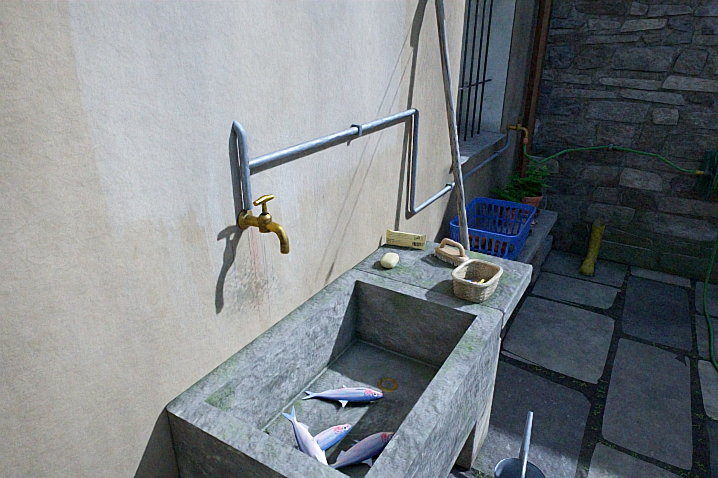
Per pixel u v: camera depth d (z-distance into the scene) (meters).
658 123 3.191
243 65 1.134
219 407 1.218
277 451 1.026
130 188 0.951
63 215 0.851
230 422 1.099
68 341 0.908
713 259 3.004
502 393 2.345
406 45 1.796
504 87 3.036
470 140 2.923
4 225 0.774
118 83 0.885
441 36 1.846
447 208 2.569
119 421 1.047
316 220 1.532
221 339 1.270
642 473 1.933
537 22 3.202
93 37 0.830
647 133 3.238
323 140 1.425
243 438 1.057
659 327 2.855
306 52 1.317
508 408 2.254
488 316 1.497
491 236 2.394
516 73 3.161
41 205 0.816
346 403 1.500
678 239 3.369
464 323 1.537
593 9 3.163
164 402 1.147
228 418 1.110
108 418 1.021
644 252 3.501
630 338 2.756
